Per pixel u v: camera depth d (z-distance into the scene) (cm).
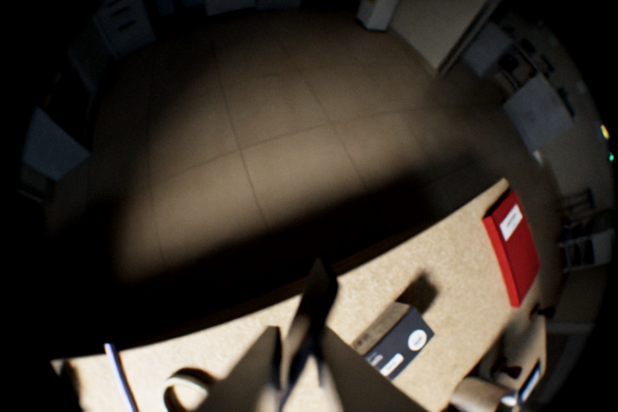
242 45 139.9
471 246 29.8
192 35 139.3
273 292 70.5
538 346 26.8
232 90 123.3
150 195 96.0
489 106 183.2
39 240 64.9
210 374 19.1
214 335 20.8
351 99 136.1
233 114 117.9
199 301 87.2
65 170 82.3
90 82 85.6
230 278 93.2
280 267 98.7
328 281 7.7
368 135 128.8
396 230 113.6
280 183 110.2
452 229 29.9
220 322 22.6
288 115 123.4
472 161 143.2
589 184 115.7
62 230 74.9
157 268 87.1
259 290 94.0
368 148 125.7
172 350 19.0
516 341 26.3
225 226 99.5
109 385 14.0
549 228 151.7
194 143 108.6
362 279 25.6
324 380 6.2
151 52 127.3
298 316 10.5
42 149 52.6
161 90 115.9
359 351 20.1
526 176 162.0
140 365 17.0
